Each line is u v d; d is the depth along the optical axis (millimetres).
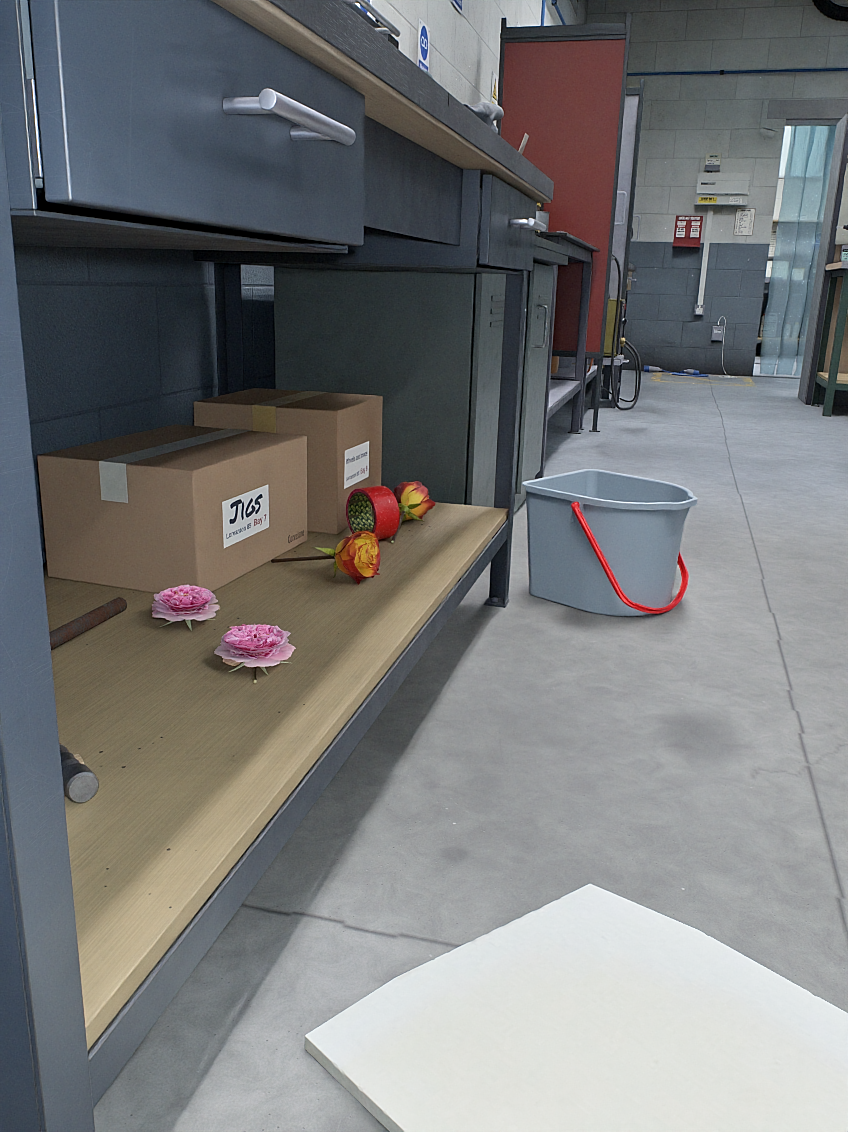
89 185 474
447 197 1336
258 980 955
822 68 7482
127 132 500
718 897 1110
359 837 1207
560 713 1579
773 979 956
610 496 2294
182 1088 825
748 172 7851
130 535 1423
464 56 4070
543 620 2019
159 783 900
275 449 1591
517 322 1956
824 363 6147
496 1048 859
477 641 1888
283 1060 858
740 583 2322
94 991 636
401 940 1020
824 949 1027
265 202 670
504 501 2069
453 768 1387
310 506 1805
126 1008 648
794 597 2227
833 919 1077
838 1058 860
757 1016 907
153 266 1870
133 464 1390
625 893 1112
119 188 499
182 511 1381
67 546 1469
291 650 1186
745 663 1818
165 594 1304
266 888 1100
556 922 1032
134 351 1836
